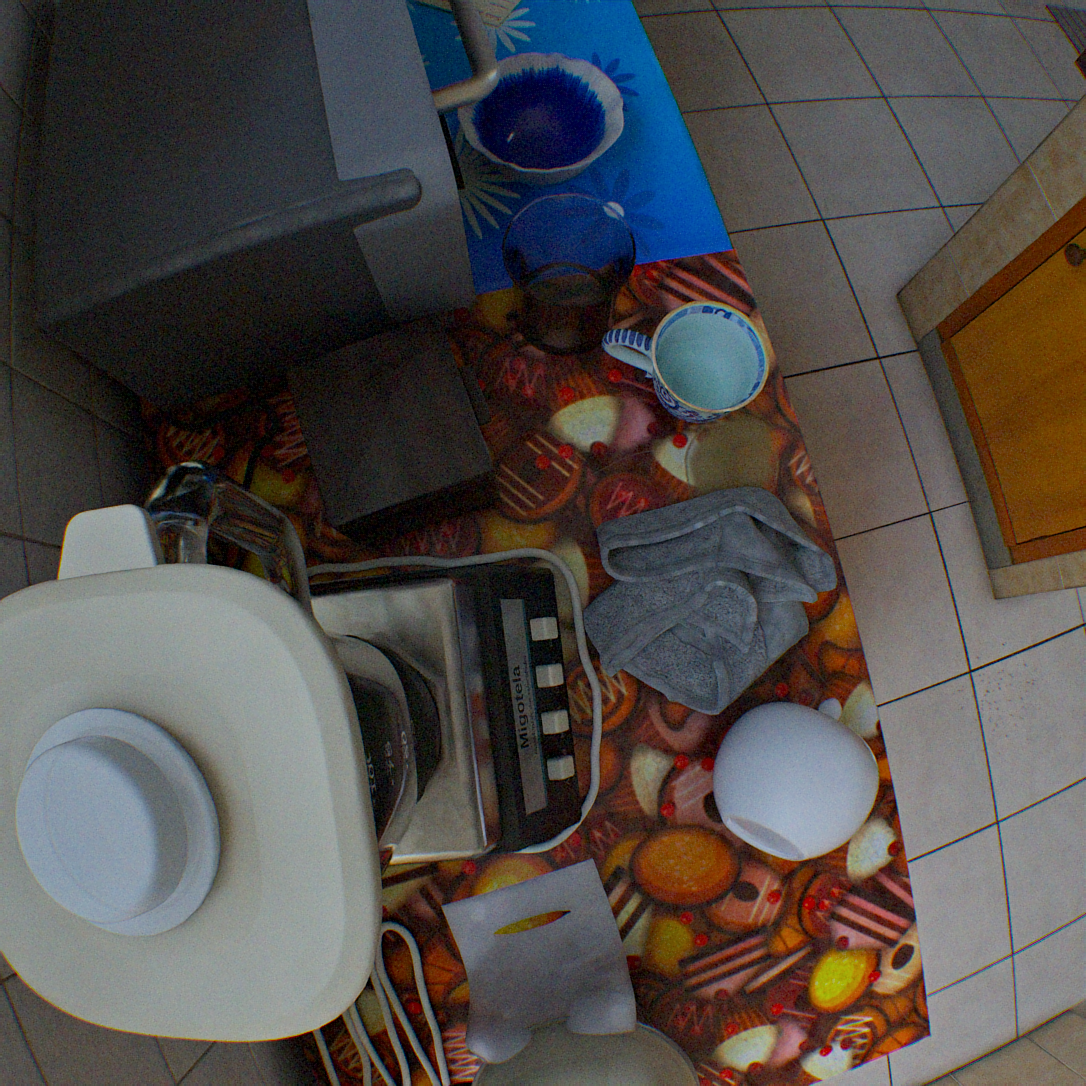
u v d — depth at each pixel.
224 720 0.165
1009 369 1.151
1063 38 1.562
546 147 0.572
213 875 0.155
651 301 0.566
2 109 0.395
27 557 0.391
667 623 0.501
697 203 0.575
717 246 0.571
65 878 0.140
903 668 1.368
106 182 0.368
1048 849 1.323
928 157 1.493
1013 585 1.303
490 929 0.516
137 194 0.366
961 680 1.364
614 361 0.561
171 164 0.368
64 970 0.157
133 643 0.167
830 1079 1.273
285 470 0.552
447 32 0.597
